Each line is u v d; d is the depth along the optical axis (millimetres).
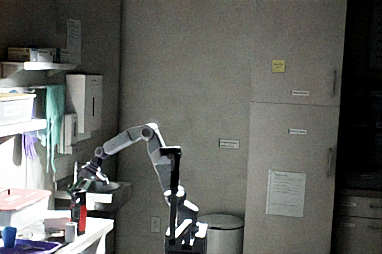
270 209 3983
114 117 4685
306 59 3840
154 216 4786
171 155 2173
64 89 3581
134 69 4707
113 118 4665
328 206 3898
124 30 4695
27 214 2741
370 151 4367
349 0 4300
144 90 4705
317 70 3831
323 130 3858
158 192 4760
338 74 3804
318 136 3869
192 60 4597
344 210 3971
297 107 3881
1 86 3078
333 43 3793
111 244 4803
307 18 3814
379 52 4278
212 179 4651
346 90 4205
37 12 3391
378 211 3923
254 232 4023
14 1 3146
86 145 4189
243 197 4610
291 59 3861
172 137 4691
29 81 3355
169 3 4595
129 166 4793
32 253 2380
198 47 4577
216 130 4607
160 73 4663
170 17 4603
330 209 3896
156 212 4779
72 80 3789
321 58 3818
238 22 4491
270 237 4002
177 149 2219
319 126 3862
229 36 4516
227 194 4636
